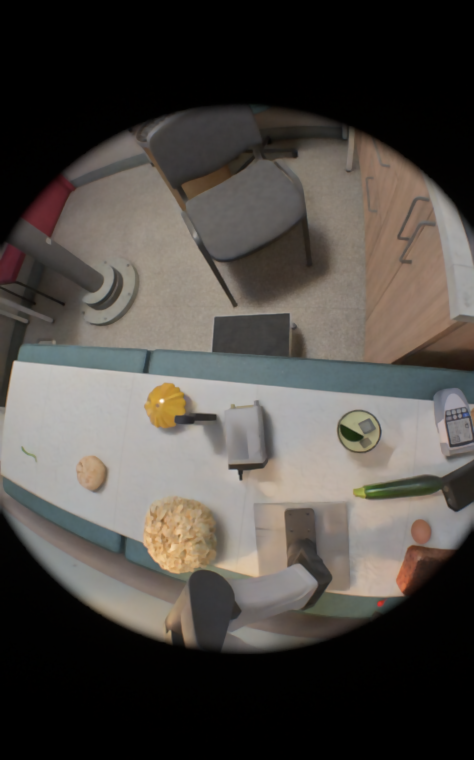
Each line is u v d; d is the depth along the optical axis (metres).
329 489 0.549
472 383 0.504
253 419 0.536
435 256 0.476
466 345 0.495
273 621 0.518
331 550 0.517
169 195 1.741
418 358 0.656
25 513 0.786
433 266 0.488
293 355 1.321
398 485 0.478
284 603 0.326
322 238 1.385
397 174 0.663
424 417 0.522
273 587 0.338
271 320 1.141
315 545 0.518
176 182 1.002
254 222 0.986
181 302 1.547
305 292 1.359
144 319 1.598
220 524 0.596
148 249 1.693
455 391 0.484
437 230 0.455
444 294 0.443
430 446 0.509
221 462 0.620
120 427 0.709
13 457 0.817
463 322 0.396
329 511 0.532
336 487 0.546
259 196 0.985
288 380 0.612
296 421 0.591
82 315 1.692
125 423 0.707
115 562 0.667
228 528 0.590
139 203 1.810
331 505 0.534
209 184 1.300
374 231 1.019
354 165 1.412
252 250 1.011
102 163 1.866
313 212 1.426
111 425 0.718
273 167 0.982
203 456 0.634
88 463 0.672
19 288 1.820
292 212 0.953
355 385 0.572
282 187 0.952
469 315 0.356
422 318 0.546
